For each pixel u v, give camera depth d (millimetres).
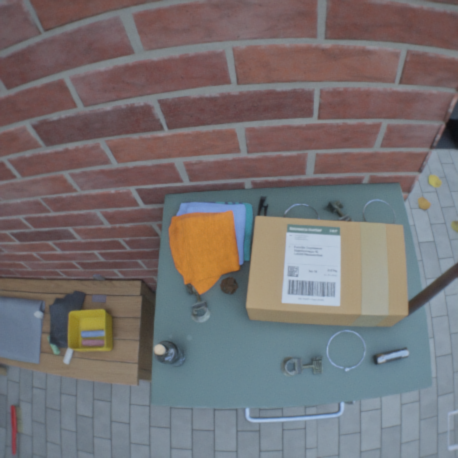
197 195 753
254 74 480
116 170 685
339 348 582
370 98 511
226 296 648
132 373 1111
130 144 614
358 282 542
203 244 665
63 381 1536
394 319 535
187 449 1357
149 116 552
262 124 579
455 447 1179
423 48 411
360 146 620
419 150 623
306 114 553
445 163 1884
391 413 1329
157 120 561
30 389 1517
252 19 398
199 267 659
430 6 344
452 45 392
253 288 557
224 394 567
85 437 1395
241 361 591
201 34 419
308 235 587
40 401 1486
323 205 712
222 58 455
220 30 414
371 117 550
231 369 586
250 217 698
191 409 1445
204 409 1441
